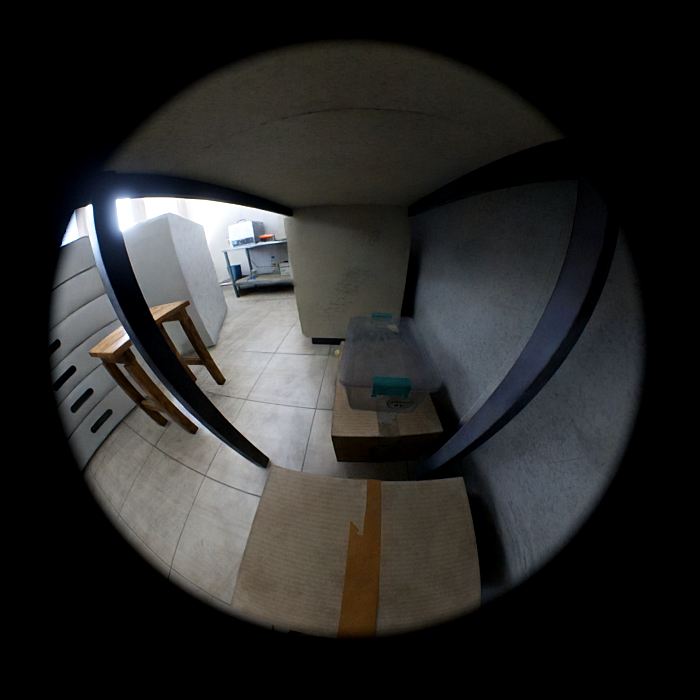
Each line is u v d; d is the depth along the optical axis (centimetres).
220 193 22.2
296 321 122.8
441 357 51.4
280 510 17.9
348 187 35.4
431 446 45.5
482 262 30.3
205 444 43.3
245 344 97.2
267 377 73.6
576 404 10.2
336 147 16.4
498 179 13.2
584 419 8.5
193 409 20.5
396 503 19.1
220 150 11.4
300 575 10.2
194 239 82.4
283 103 6.9
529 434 16.8
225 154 12.6
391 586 8.8
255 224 154.5
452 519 15.5
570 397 11.3
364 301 79.2
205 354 57.8
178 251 59.6
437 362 54.1
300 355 87.9
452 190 24.7
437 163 18.4
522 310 20.8
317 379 73.1
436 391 53.2
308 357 86.4
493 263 26.9
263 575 9.2
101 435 25.1
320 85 5.3
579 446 8.0
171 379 17.0
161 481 27.5
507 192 18.5
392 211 55.6
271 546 13.1
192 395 20.6
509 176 11.2
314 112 8.9
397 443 33.5
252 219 171.5
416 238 72.0
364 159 20.2
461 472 31.8
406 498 19.5
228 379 71.3
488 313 29.8
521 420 19.1
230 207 159.0
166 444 38.9
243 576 8.2
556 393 13.6
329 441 49.2
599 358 7.8
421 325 70.4
